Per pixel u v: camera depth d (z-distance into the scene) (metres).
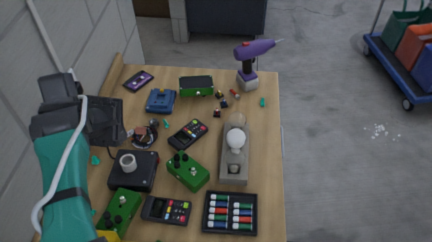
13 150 0.736
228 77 1.282
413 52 2.345
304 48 2.864
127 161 0.978
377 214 1.892
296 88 2.547
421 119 2.348
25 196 0.787
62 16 0.900
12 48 0.714
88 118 0.581
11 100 0.720
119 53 1.276
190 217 0.914
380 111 2.395
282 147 1.179
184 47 2.871
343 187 2.000
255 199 0.944
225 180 0.963
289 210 1.902
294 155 2.146
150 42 2.912
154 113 1.160
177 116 1.151
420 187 2.004
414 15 2.548
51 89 0.570
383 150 2.176
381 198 1.956
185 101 1.198
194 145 1.071
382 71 2.671
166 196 0.954
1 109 0.692
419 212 1.902
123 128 0.765
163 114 1.157
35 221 0.430
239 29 2.808
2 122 0.697
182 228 0.894
